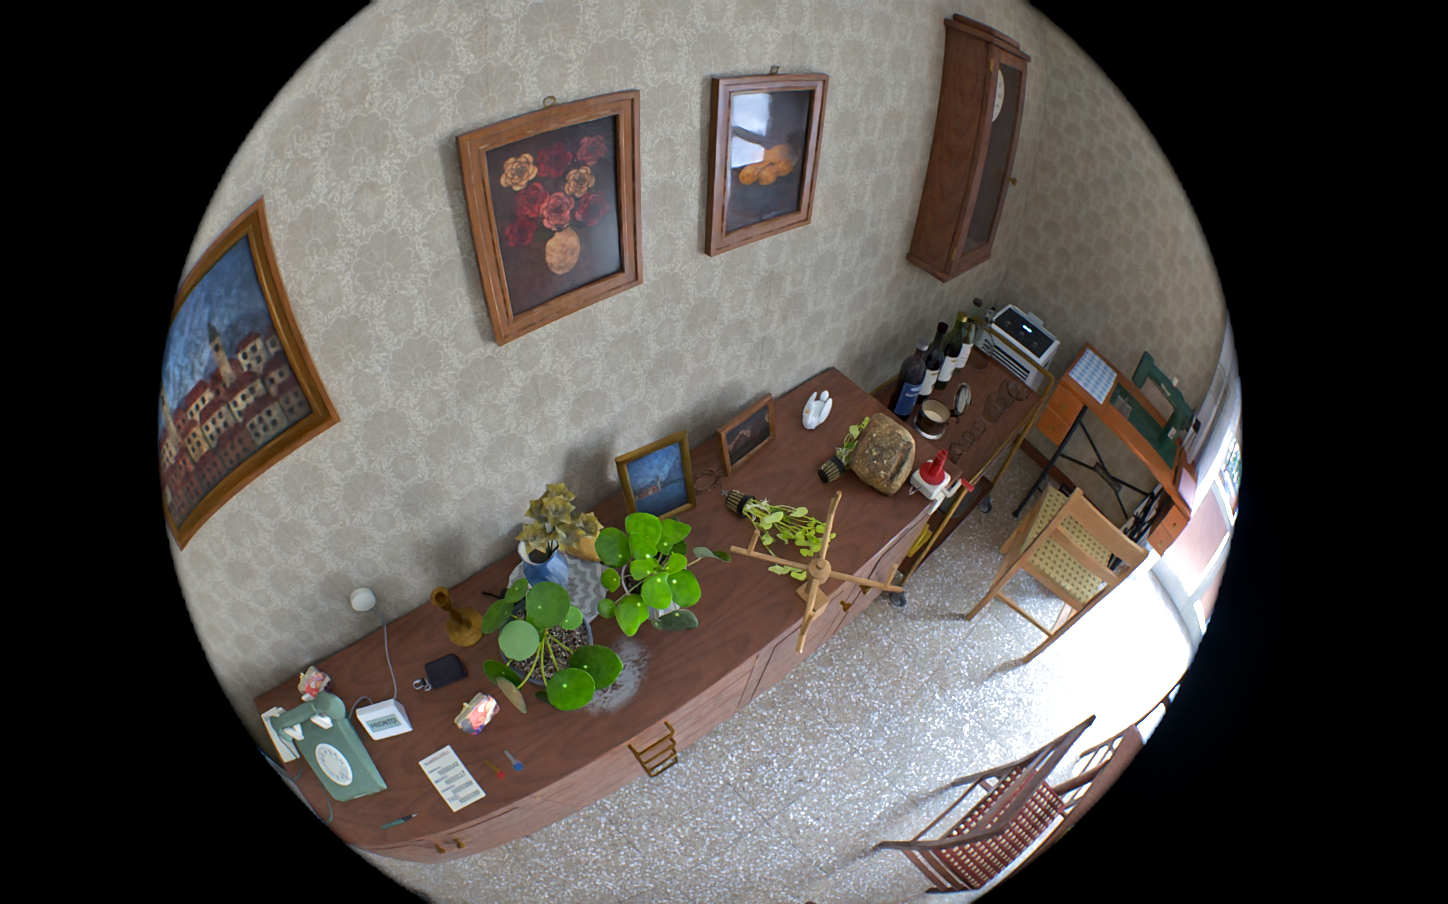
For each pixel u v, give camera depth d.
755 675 1.248
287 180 0.403
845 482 1.275
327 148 0.422
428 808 0.713
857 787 1.485
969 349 1.716
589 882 1.213
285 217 0.435
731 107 0.756
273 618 0.737
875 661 1.812
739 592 1.089
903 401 1.583
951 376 1.808
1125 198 1.360
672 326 1.037
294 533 0.703
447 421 0.825
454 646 0.971
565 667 0.836
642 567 0.948
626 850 1.325
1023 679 1.696
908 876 1.177
